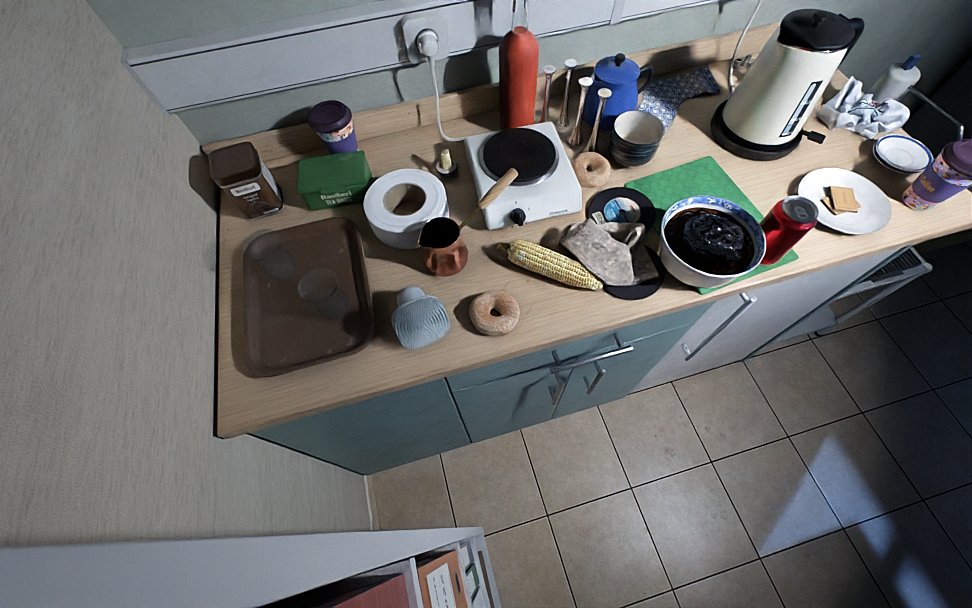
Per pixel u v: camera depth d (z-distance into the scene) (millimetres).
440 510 1415
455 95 918
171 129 787
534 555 1348
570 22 840
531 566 1334
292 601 314
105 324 516
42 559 65
